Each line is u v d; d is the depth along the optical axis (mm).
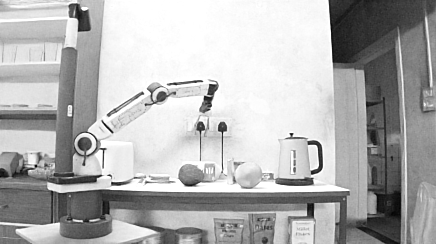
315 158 1580
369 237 2999
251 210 1559
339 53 3997
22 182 1160
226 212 1559
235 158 1583
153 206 1563
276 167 1578
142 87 1618
